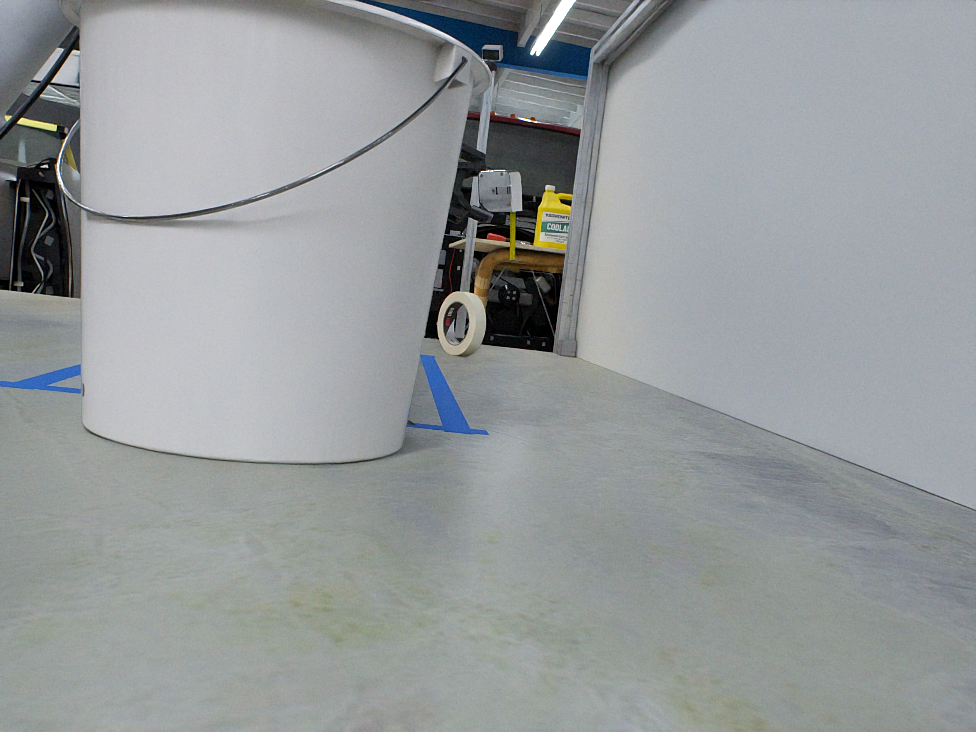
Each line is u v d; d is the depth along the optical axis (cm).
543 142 786.2
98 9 51.6
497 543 42.0
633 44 184.2
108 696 23.2
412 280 57.3
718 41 133.2
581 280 207.7
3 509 38.0
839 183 92.1
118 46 50.6
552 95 1514.3
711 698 27.5
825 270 93.0
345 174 51.5
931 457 72.2
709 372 122.2
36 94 137.0
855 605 39.0
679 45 152.5
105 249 52.8
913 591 42.4
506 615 32.6
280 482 48.9
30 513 37.9
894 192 81.8
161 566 33.4
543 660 28.9
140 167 50.7
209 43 48.7
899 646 34.4
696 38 143.7
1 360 83.9
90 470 46.5
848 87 92.5
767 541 48.9
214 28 48.5
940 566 47.9
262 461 52.9
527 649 29.7
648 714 25.9
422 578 35.6
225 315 51.0
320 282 52.1
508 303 610.1
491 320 610.9
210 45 48.7
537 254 374.8
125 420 53.1
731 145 123.4
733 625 34.5
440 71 54.2
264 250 50.7
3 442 50.4
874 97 87.1
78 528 36.7
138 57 49.9
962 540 55.3
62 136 511.7
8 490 41.0
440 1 1125.3
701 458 75.7
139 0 49.5
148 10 49.3
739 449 84.1
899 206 80.7
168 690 23.9
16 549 33.3
